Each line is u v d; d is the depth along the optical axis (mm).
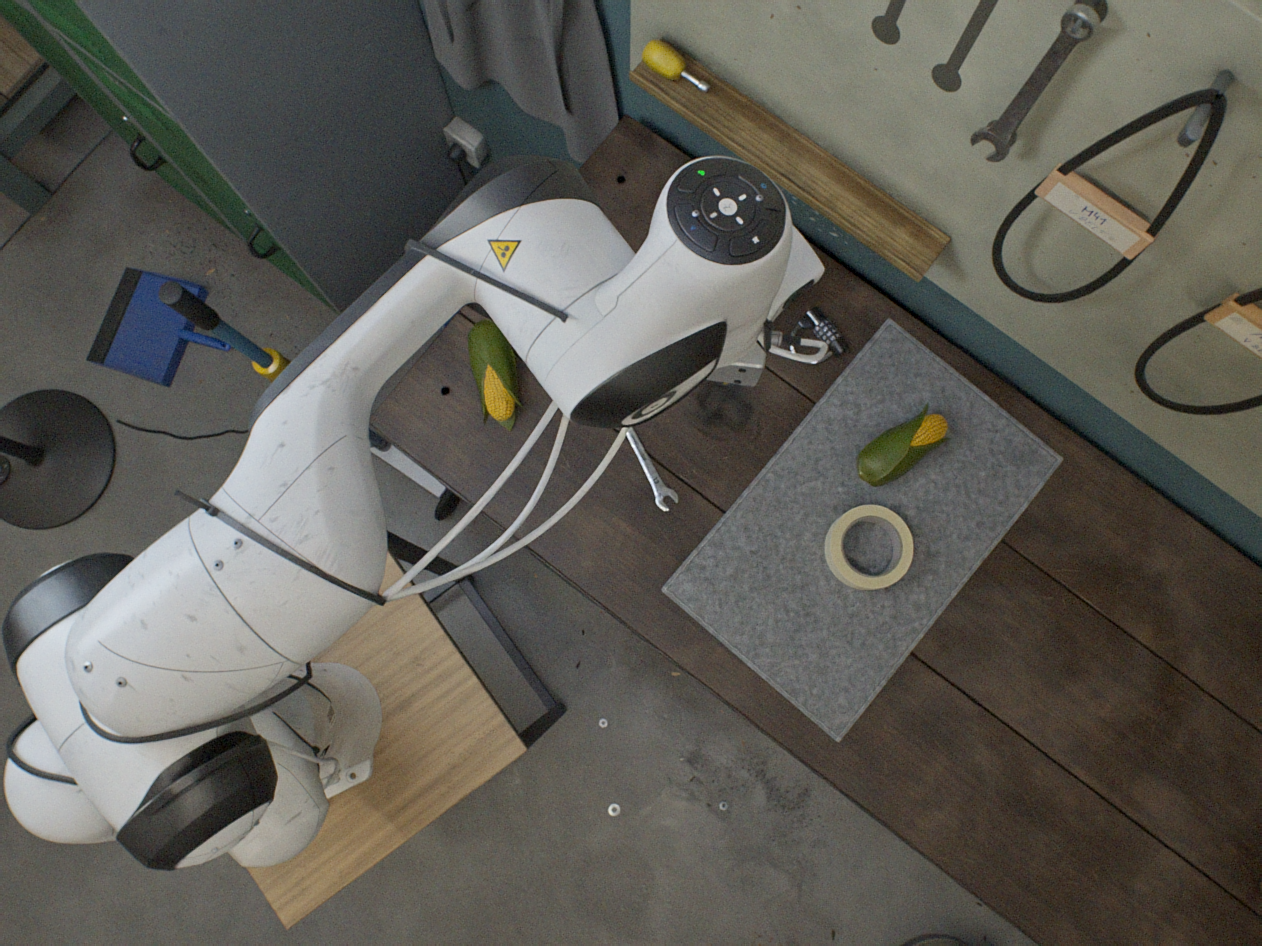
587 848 2105
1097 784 1291
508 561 2216
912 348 1393
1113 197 949
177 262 2338
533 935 2072
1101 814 1284
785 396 1384
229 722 567
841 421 1373
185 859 611
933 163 1092
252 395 2280
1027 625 1329
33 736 672
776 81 1158
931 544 1343
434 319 618
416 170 2060
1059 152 946
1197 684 1318
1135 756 1298
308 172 1734
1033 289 1169
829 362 1393
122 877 2083
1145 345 1114
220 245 2346
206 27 1314
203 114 1417
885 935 2078
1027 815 1283
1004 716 1306
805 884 2096
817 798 2128
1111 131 879
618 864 2100
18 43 2177
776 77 1151
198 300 1232
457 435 1368
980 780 1291
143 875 2085
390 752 1275
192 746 595
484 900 2083
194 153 1559
